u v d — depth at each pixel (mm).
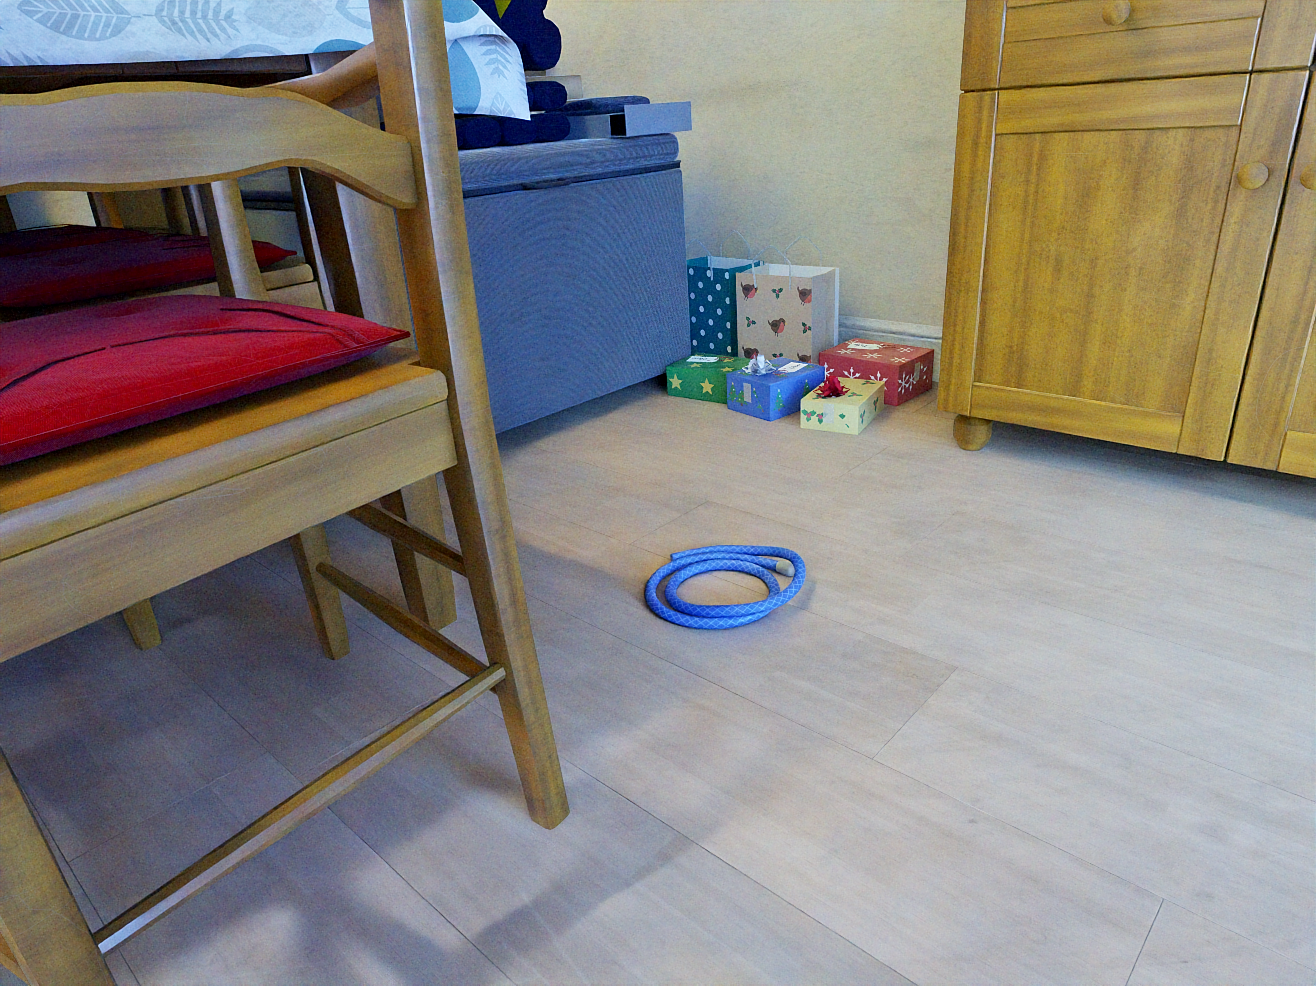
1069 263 1316
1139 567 1157
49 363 553
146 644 1124
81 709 1017
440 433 648
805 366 1850
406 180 572
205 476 507
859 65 1848
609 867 753
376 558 1326
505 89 905
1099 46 1188
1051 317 1361
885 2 1766
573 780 855
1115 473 1437
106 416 508
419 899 735
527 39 1593
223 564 534
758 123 2063
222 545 530
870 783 825
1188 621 1035
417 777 873
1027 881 712
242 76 990
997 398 1462
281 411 562
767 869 740
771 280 1935
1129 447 1534
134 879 775
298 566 1028
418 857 778
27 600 452
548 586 1213
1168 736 858
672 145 1833
